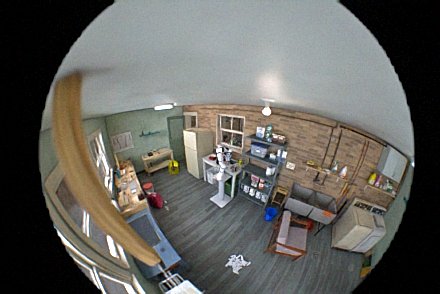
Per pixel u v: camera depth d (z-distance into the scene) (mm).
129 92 335
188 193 3001
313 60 103
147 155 3450
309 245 1402
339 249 947
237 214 2431
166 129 4086
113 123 2353
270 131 2147
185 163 4628
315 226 1807
